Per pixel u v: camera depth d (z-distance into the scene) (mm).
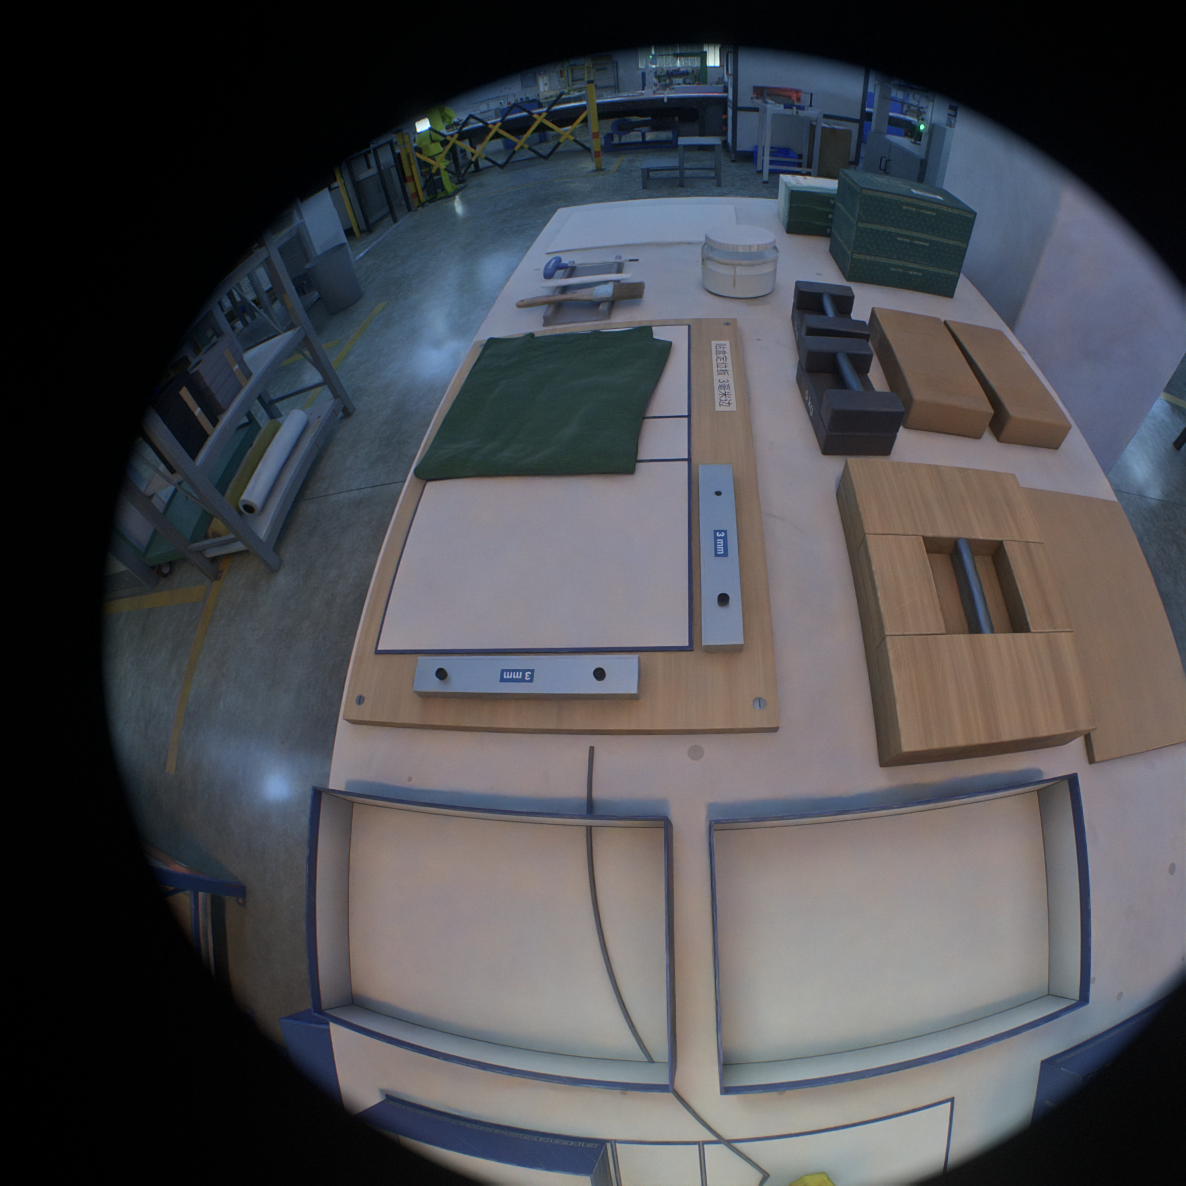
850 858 385
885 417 515
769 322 705
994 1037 260
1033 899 356
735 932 361
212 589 1447
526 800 410
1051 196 535
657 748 430
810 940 357
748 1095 296
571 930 361
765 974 345
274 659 1314
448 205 3452
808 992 337
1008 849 379
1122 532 522
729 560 468
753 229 682
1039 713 376
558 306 738
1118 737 407
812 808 407
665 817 343
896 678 393
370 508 1565
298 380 2054
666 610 463
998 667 395
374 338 2144
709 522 487
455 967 340
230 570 1483
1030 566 440
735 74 2626
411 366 1955
